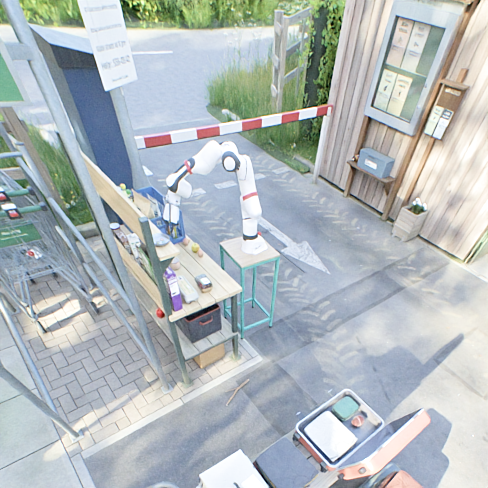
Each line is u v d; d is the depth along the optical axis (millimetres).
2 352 2729
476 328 3395
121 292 2000
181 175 1925
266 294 3431
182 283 2075
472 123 3378
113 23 1963
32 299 3119
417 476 2387
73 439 2332
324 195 4865
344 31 3950
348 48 3991
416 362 3045
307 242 4082
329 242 4124
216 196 4577
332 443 1905
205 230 4052
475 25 3086
